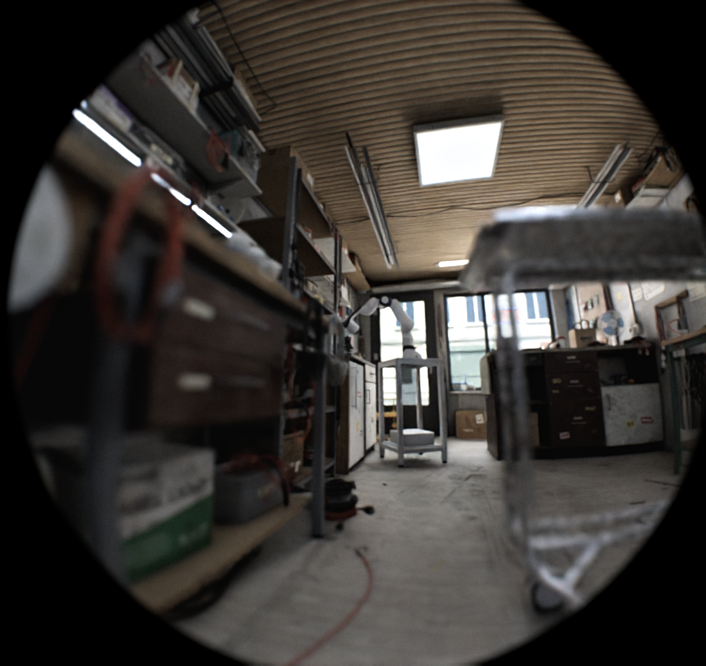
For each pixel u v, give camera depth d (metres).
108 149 0.894
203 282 0.591
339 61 1.568
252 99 1.669
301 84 1.703
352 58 1.551
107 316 0.343
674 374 1.678
